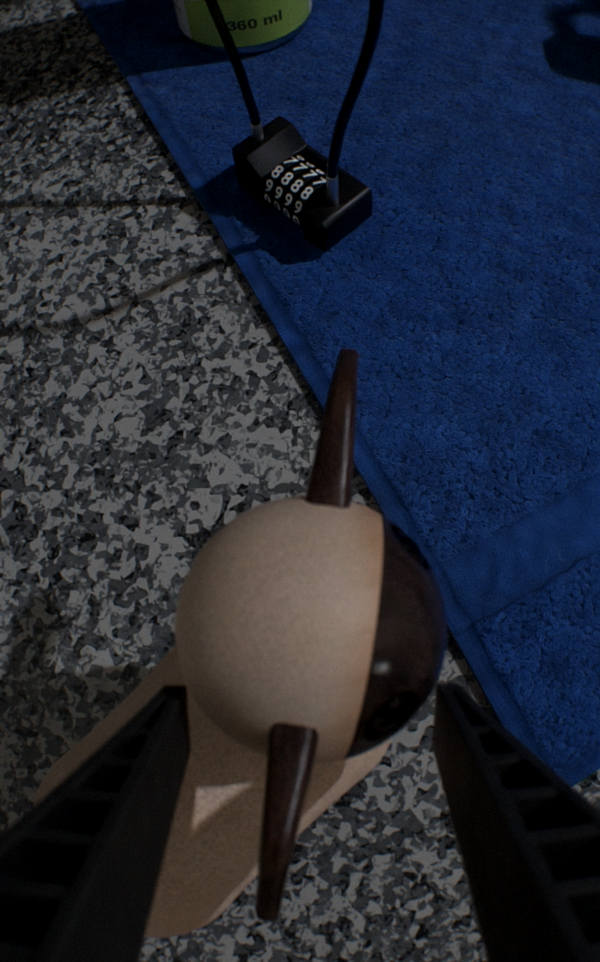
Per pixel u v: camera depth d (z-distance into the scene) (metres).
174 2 0.312
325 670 0.111
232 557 0.120
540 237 0.286
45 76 0.341
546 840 0.075
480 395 0.264
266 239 0.290
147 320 0.286
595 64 0.321
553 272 0.280
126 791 0.088
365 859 0.218
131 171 0.312
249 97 0.255
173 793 0.114
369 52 0.187
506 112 0.309
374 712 0.115
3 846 0.071
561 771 0.220
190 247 0.296
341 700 0.112
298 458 0.264
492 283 0.279
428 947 0.206
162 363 0.279
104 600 0.251
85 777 0.093
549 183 0.295
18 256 0.301
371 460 0.258
